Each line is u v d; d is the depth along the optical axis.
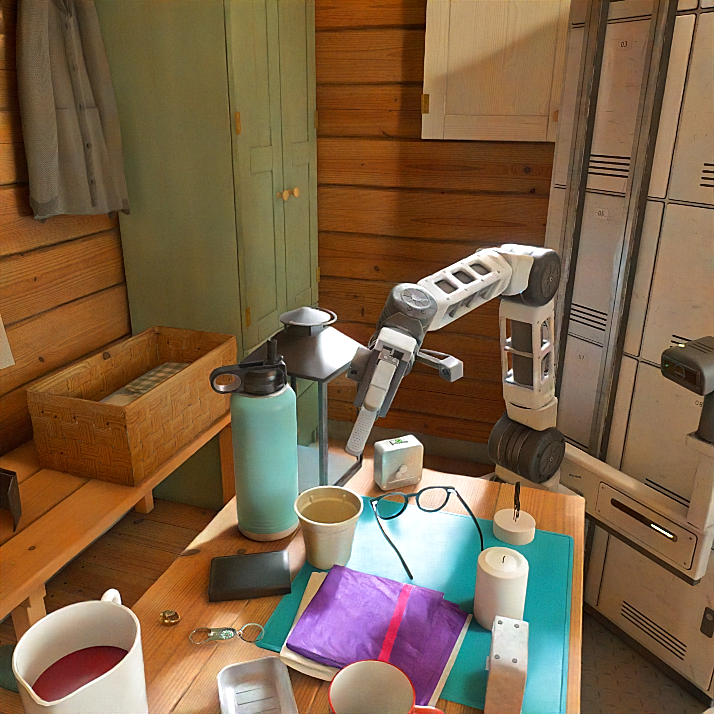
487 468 2.443
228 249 1.839
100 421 1.440
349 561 0.916
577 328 1.389
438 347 2.382
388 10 2.065
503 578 0.765
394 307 0.918
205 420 1.737
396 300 0.919
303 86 2.087
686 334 1.177
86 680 0.613
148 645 0.774
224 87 1.687
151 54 1.722
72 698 0.537
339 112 2.219
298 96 2.060
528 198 2.114
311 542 0.884
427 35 1.904
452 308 1.006
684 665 1.304
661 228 1.187
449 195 2.192
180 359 1.933
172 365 1.883
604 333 1.331
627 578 1.390
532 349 1.234
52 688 0.604
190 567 0.905
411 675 0.717
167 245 1.899
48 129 1.534
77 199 1.633
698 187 1.111
